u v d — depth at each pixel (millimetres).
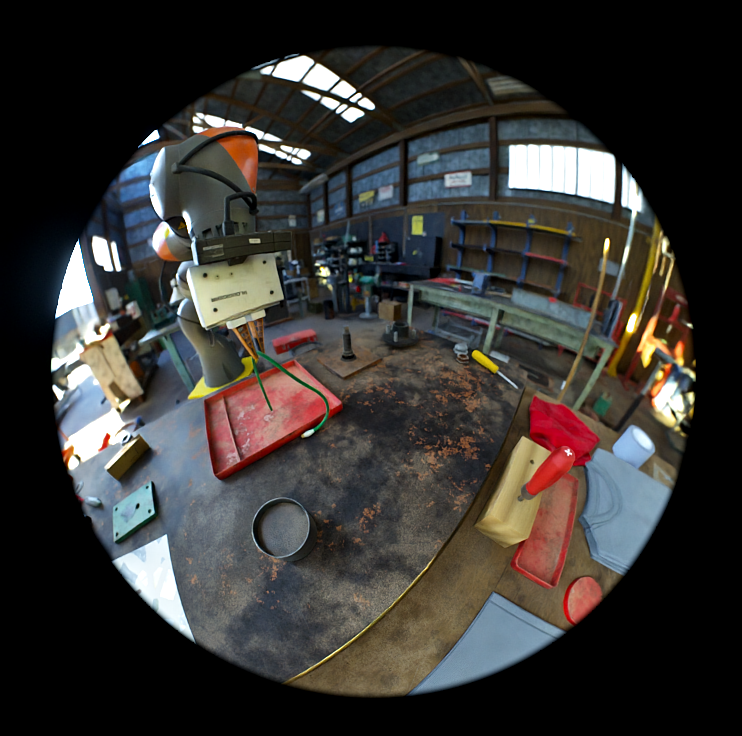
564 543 170
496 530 209
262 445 337
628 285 1362
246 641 75
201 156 100
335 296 3902
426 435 365
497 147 1847
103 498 136
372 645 110
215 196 142
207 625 73
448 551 220
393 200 4044
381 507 251
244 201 166
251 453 318
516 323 1391
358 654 99
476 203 2689
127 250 2611
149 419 1326
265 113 2021
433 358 620
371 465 314
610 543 116
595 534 146
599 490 209
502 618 113
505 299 1472
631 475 191
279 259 2940
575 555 149
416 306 4357
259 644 76
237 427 370
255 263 235
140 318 1868
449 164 2683
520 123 1310
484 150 2074
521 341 2847
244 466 290
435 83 1271
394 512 244
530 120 1158
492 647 81
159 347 2788
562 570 139
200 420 378
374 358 599
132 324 1621
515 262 2728
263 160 4174
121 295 2412
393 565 180
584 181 1228
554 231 1770
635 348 1530
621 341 1646
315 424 384
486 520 219
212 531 186
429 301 1995
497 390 473
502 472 313
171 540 150
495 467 337
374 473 301
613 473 218
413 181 3392
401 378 529
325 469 306
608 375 1890
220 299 207
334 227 5784
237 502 236
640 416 1119
